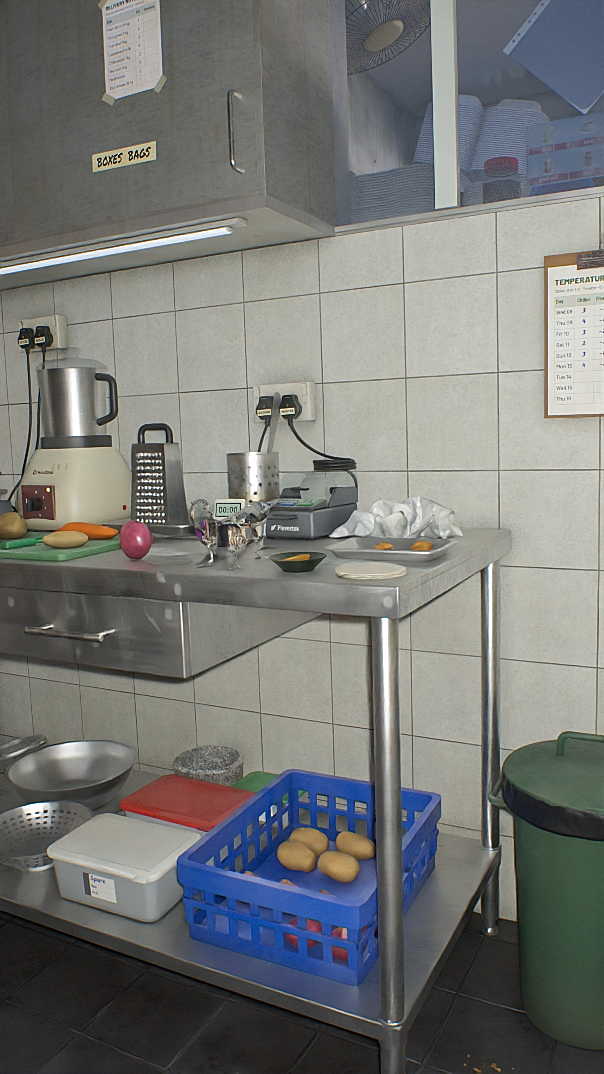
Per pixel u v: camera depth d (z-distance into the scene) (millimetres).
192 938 1426
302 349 1840
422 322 1703
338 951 1327
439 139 1646
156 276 2000
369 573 1152
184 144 1600
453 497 1718
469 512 1706
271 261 1849
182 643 1274
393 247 1712
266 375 1891
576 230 1540
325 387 1825
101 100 1680
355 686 1881
